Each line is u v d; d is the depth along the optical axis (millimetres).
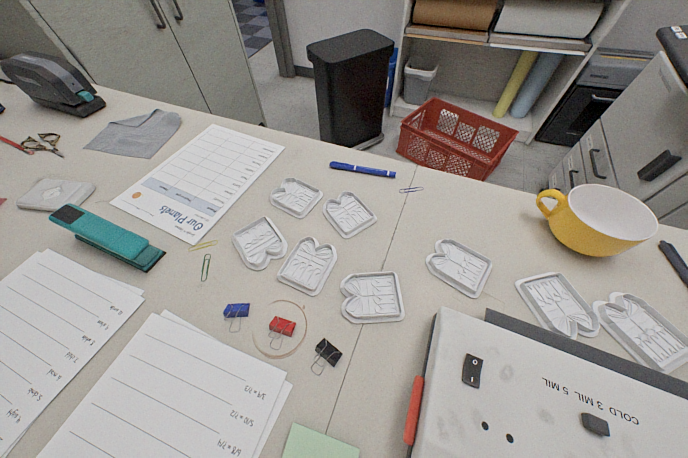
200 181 536
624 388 271
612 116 1194
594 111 1684
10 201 520
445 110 2057
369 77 1563
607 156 1137
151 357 347
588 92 1624
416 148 1764
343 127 1723
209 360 343
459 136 1916
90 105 679
